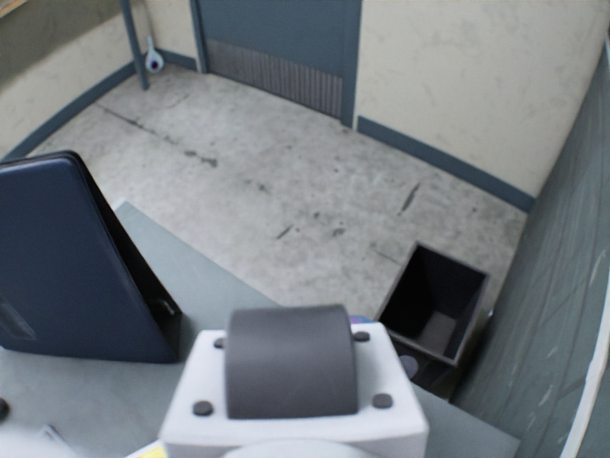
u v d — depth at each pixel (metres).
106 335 0.418
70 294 0.360
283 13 1.643
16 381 0.439
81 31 1.805
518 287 1.023
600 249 0.471
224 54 2.048
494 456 0.389
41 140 1.929
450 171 1.697
